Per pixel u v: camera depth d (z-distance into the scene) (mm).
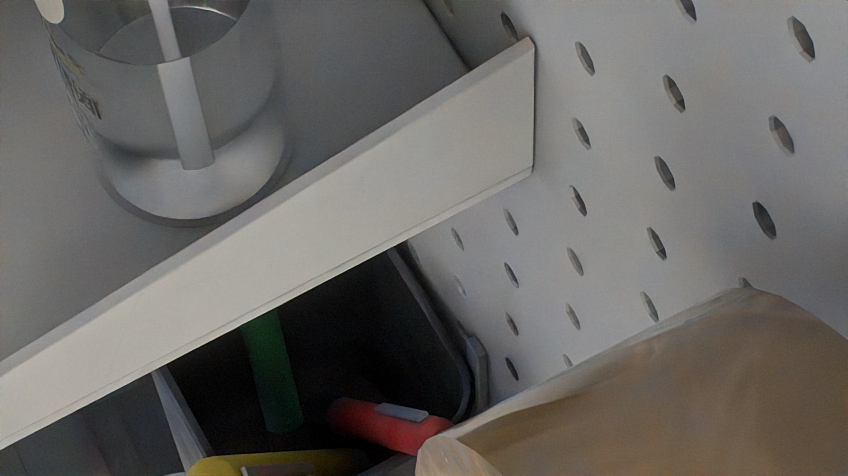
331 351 674
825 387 296
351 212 421
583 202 433
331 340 671
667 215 384
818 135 309
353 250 434
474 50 447
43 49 460
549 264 471
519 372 544
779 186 331
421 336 606
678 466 290
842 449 289
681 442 293
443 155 422
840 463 288
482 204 500
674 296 402
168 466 1009
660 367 308
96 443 1016
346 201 417
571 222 441
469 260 537
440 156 422
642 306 423
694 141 355
